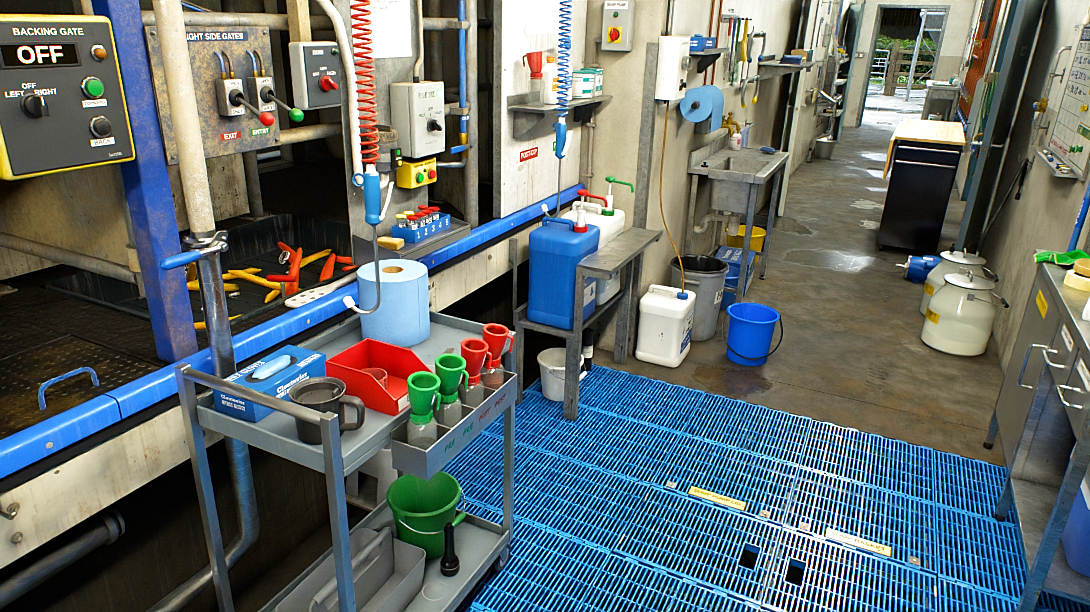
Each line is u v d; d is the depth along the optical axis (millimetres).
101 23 1325
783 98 6818
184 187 1492
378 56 2072
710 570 2330
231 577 2259
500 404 1747
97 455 1499
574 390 3094
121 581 1897
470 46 2641
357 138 2012
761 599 2200
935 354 3895
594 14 3276
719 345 3927
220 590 1714
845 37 11125
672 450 2951
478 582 2236
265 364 1624
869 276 5091
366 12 1315
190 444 1565
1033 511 2342
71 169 1332
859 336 4095
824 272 5146
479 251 2772
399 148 2064
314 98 1842
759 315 3812
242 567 2295
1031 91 4612
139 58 1503
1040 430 2430
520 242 3103
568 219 3027
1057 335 2285
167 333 1703
